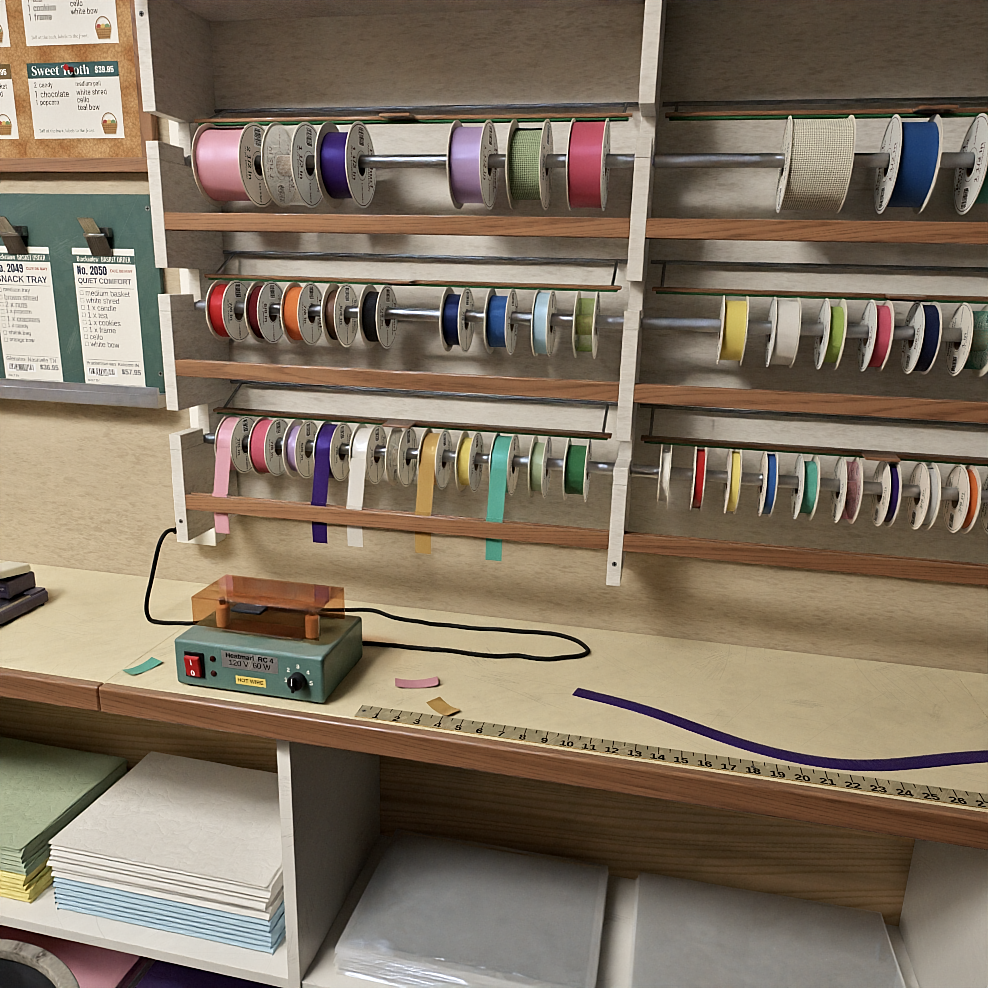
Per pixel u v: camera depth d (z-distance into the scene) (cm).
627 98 101.6
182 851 116.7
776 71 97.3
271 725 96.0
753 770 86.8
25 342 129.2
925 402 89.9
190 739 142.9
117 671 104.4
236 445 114.2
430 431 111.6
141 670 104.7
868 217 99.1
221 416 121.4
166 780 132.8
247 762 141.4
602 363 110.5
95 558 138.3
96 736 147.5
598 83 101.9
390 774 135.5
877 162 90.1
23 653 108.6
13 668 104.6
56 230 123.2
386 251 113.1
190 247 110.2
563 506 116.8
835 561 96.3
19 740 146.1
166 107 102.7
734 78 98.5
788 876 124.2
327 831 114.7
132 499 133.7
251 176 104.6
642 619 119.5
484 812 133.3
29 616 120.0
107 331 125.5
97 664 106.1
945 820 80.8
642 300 100.7
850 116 89.6
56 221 122.8
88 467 134.0
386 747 93.2
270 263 117.3
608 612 120.4
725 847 125.3
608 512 115.6
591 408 112.4
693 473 102.7
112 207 120.2
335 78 108.8
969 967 96.2
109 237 121.5
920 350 90.9
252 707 96.7
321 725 94.4
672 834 126.7
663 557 116.5
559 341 111.0
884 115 89.8
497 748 90.1
